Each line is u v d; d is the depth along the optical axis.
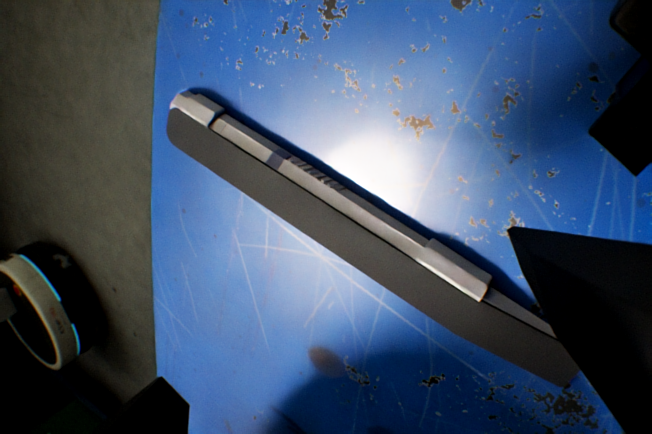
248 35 0.143
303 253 0.170
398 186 0.140
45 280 1.810
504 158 0.121
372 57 0.127
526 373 0.145
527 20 0.104
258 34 0.141
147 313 1.806
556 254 0.064
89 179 1.628
